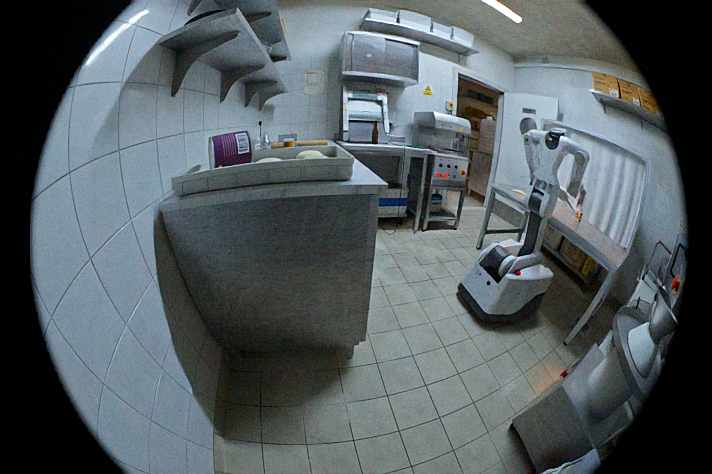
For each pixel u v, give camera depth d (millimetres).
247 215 584
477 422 671
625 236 751
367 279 789
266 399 791
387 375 977
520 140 2314
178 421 329
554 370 794
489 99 4148
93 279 189
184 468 189
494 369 934
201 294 676
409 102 2264
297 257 686
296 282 732
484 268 1414
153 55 229
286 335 859
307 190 586
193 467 232
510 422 611
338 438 663
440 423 709
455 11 1306
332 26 1604
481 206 3430
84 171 140
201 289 666
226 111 1008
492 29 1413
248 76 1013
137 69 195
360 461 561
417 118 2215
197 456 297
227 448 493
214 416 563
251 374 898
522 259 1147
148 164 415
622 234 789
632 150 468
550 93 1629
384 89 1961
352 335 935
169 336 482
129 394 186
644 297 417
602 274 1328
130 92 217
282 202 591
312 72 1890
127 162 308
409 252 2030
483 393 814
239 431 598
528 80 1916
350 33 1457
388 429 708
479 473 408
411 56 1710
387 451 605
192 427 381
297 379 923
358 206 645
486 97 4184
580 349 843
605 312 1050
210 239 589
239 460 458
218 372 765
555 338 1016
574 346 890
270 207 590
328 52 1790
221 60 610
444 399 826
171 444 223
